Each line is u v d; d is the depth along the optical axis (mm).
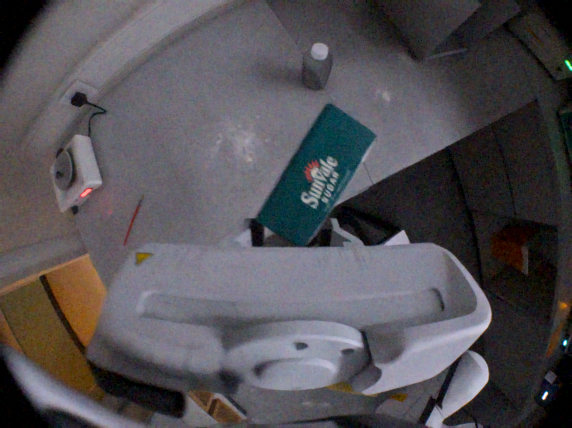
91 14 202
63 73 275
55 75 258
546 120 454
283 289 95
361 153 132
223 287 94
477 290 81
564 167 474
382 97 467
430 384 278
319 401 1622
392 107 470
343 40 448
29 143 311
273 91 467
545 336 644
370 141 131
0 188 313
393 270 105
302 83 465
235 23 441
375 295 92
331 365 72
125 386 54
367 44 449
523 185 725
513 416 778
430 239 1428
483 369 237
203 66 457
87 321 1557
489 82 450
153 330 69
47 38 159
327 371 72
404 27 410
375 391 80
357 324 81
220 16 437
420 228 1419
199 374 61
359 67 458
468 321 64
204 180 492
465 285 86
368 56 453
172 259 107
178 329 72
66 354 1302
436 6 276
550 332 591
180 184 493
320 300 92
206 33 444
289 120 476
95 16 214
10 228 498
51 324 1313
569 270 535
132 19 275
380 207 1402
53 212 776
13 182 367
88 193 461
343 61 456
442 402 237
